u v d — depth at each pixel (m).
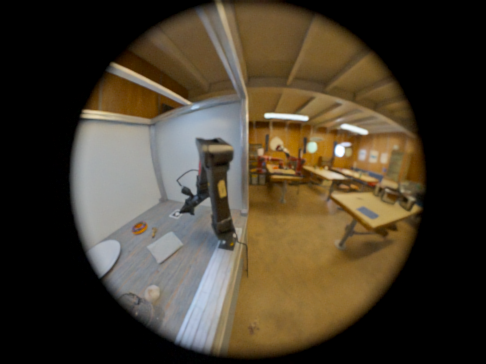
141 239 0.313
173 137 0.568
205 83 0.963
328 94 0.910
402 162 0.947
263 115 2.656
